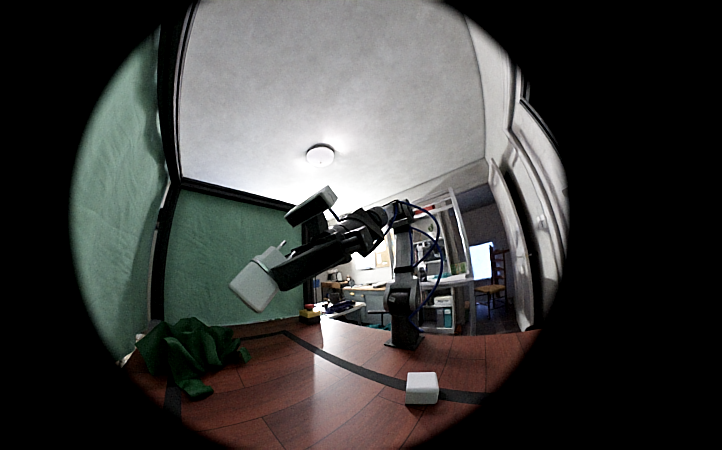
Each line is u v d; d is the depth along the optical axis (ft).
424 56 2.188
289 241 2.649
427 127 4.336
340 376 0.737
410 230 1.480
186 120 3.493
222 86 2.858
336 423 0.360
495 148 3.665
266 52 2.299
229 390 0.522
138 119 0.516
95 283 0.338
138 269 0.944
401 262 1.357
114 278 0.523
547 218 1.576
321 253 0.638
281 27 1.820
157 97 0.578
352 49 2.332
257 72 2.724
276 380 0.692
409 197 8.611
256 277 0.438
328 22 1.777
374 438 0.250
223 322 1.588
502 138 2.823
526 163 2.005
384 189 8.802
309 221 0.748
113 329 0.394
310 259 0.588
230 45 1.962
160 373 0.440
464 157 5.559
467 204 11.504
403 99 3.477
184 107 3.067
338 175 7.353
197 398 0.384
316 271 0.516
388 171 7.052
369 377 0.685
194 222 1.759
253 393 0.541
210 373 0.630
